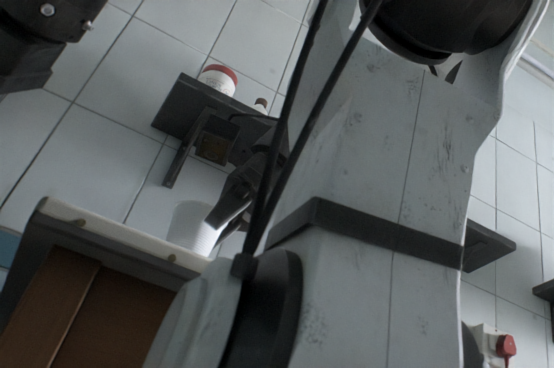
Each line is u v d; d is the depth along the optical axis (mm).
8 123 1125
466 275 1638
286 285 292
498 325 1613
